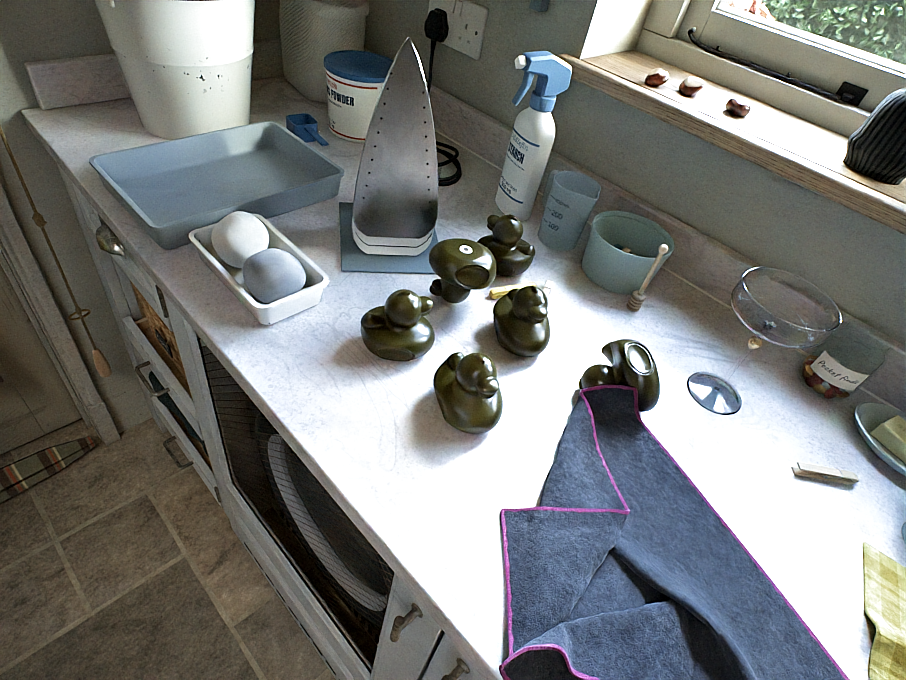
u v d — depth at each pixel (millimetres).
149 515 1370
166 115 880
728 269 794
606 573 481
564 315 741
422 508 502
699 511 544
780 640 462
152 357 1151
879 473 622
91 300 1223
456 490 521
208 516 1393
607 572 482
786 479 594
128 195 780
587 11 809
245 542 1251
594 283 807
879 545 550
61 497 1367
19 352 1279
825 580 513
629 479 559
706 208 803
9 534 1284
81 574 1247
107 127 917
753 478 588
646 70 859
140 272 893
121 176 800
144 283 887
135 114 965
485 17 935
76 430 1507
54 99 925
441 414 585
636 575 485
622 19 865
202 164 873
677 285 838
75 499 1369
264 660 1182
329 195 850
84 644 1150
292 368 599
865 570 524
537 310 620
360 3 1049
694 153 783
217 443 1003
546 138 799
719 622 459
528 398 621
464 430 554
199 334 641
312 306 669
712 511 546
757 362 733
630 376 591
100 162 770
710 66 868
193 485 1446
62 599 1204
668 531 522
